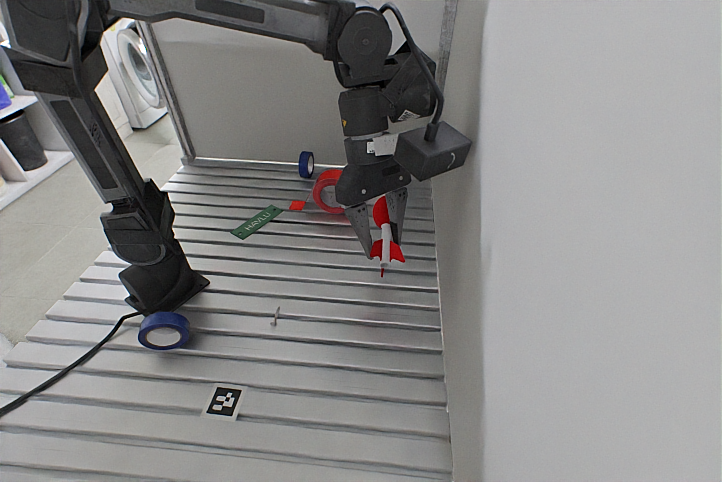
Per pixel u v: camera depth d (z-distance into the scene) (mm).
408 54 443
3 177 2088
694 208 109
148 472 400
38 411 448
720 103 103
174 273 542
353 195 463
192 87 790
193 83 784
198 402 456
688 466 106
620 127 147
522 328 233
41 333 529
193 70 766
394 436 439
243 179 836
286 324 542
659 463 116
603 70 163
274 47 720
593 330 156
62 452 414
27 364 499
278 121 823
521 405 227
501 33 334
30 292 1544
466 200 432
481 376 318
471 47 471
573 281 175
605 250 151
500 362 271
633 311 132
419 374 491
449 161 376
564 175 191
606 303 148
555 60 214
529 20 263
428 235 695
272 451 417
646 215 129
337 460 416
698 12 114
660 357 118
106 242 1778
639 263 131
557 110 206
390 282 606
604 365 147
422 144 360
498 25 347
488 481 280
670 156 120
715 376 99
